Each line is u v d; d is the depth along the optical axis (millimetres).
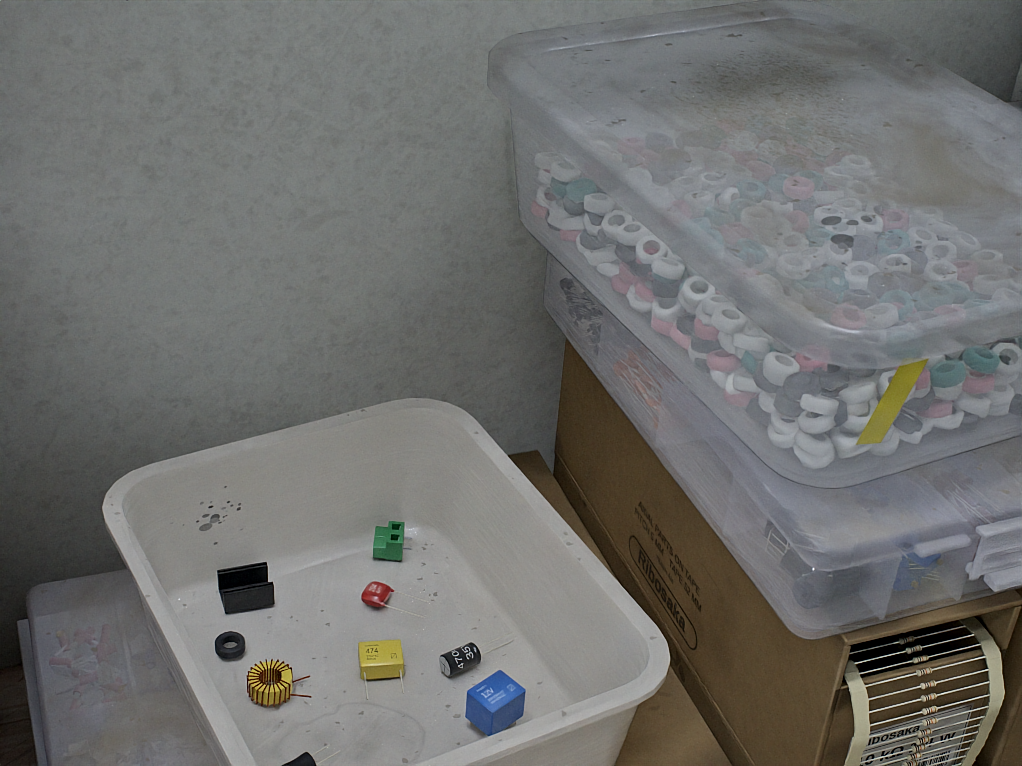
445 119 698
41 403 706
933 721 558
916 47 771
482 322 770
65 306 683
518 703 615
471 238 740
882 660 611
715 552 620
